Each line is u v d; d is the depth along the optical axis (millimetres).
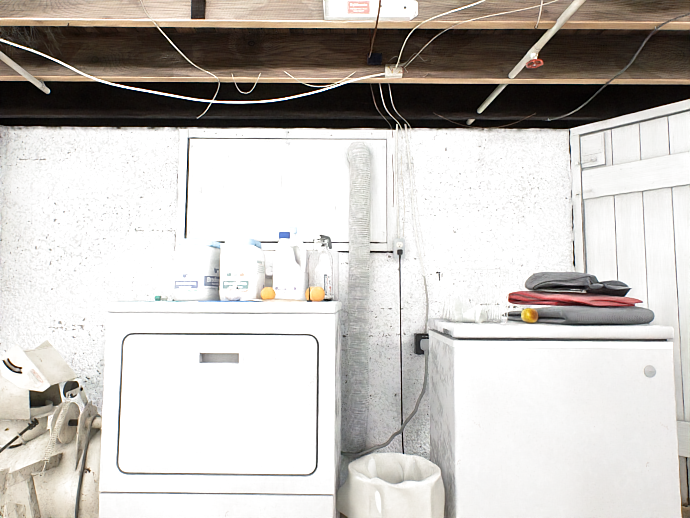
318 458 1360
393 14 1546
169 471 1362
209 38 1964
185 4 1549
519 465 1495
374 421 2389
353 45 1962
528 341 1526
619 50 1962
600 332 1520
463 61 1957
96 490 1670
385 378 2402
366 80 1964
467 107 2357
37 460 1713
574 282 1764
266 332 1393
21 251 2459
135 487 1362
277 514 1347
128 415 1377
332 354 1384
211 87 2367
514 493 1489
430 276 2457
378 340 2418
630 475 1485
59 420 1653
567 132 2514
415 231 2458
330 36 1965
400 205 2485
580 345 1521
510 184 2492
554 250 2467
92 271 2451
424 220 2480
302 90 2365
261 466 1359
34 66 1951
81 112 2355
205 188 2473
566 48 1962
